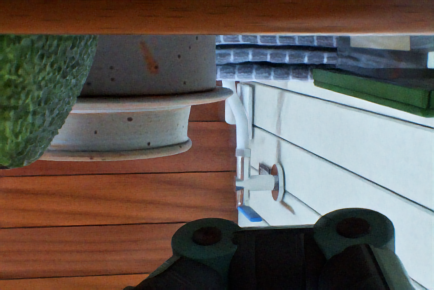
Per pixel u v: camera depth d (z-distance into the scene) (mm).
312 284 146
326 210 1046
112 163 1521
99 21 187
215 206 1561
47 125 323
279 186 1233
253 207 1447
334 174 1013
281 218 1264
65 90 318
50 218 1515
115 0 187
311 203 1109
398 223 823
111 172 1523
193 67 402
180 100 385
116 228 1536
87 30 189
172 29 192
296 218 1183
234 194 1564
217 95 405
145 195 1537
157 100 378
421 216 770
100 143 395
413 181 786
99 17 187
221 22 192
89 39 319
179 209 1551
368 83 342
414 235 786
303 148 1161
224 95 411
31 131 318
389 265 140
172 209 1549
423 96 280
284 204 1245
